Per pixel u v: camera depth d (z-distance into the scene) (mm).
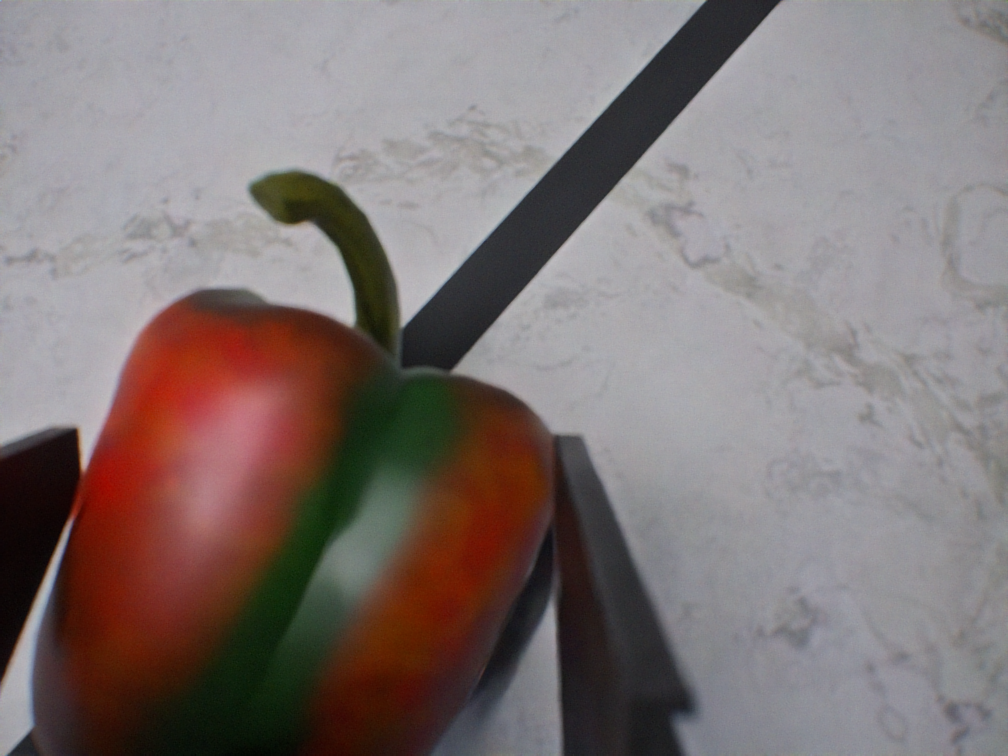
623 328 183
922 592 163
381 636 102
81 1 216
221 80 207
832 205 192
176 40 212
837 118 200
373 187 196
